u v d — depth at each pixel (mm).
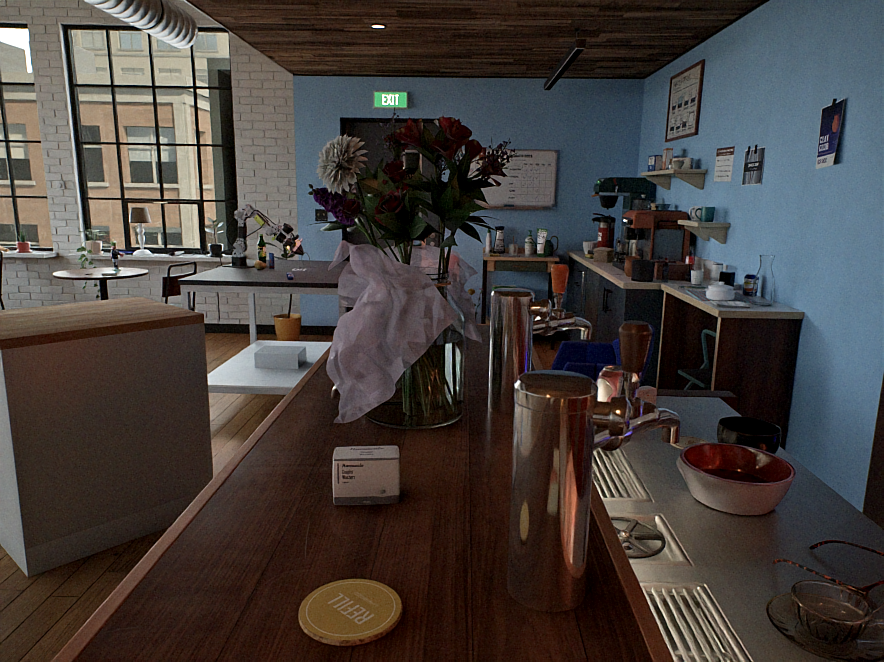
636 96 6349
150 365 2802
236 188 6732
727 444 1365
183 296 4200
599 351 3674
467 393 1305
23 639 2242
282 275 4459
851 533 1170
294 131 6523
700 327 4248
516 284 6755
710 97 4612
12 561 2700
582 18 4230
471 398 1274
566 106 6388
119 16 4871
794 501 1287
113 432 2735
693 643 876
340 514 811
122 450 2773
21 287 6938
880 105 2733
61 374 2560
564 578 623
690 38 4739
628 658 570
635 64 5673
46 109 6570
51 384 2540
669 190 5471
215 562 705
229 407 4604
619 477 1438
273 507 827
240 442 3973
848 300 2915
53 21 6395
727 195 4267
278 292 4168
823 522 1207
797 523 1201
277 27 4584
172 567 695
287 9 4119
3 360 2415
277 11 4166
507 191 6553
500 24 4396
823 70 3171
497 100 6398
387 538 757
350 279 1214
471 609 632
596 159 6479
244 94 6468
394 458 830
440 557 720
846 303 2930
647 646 585
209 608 628
